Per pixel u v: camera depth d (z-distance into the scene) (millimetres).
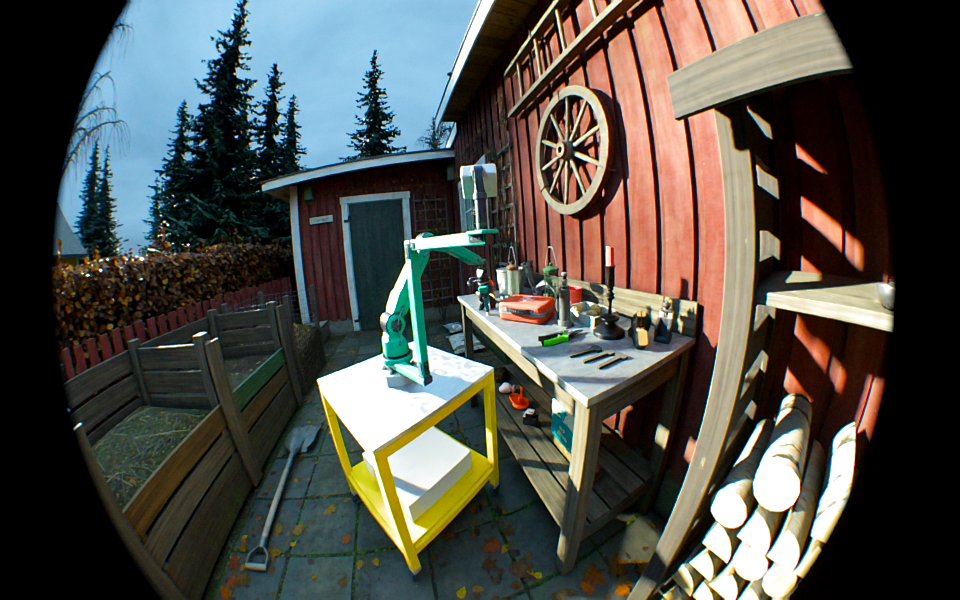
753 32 305
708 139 574
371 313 4054
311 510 933
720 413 325
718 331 617
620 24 771
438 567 739
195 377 857
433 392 868
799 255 350
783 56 112
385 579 667
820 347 275
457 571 722
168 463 442
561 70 1182
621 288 1042
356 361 2853
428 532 745
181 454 530
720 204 579
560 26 1050
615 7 689
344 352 3138
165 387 772
